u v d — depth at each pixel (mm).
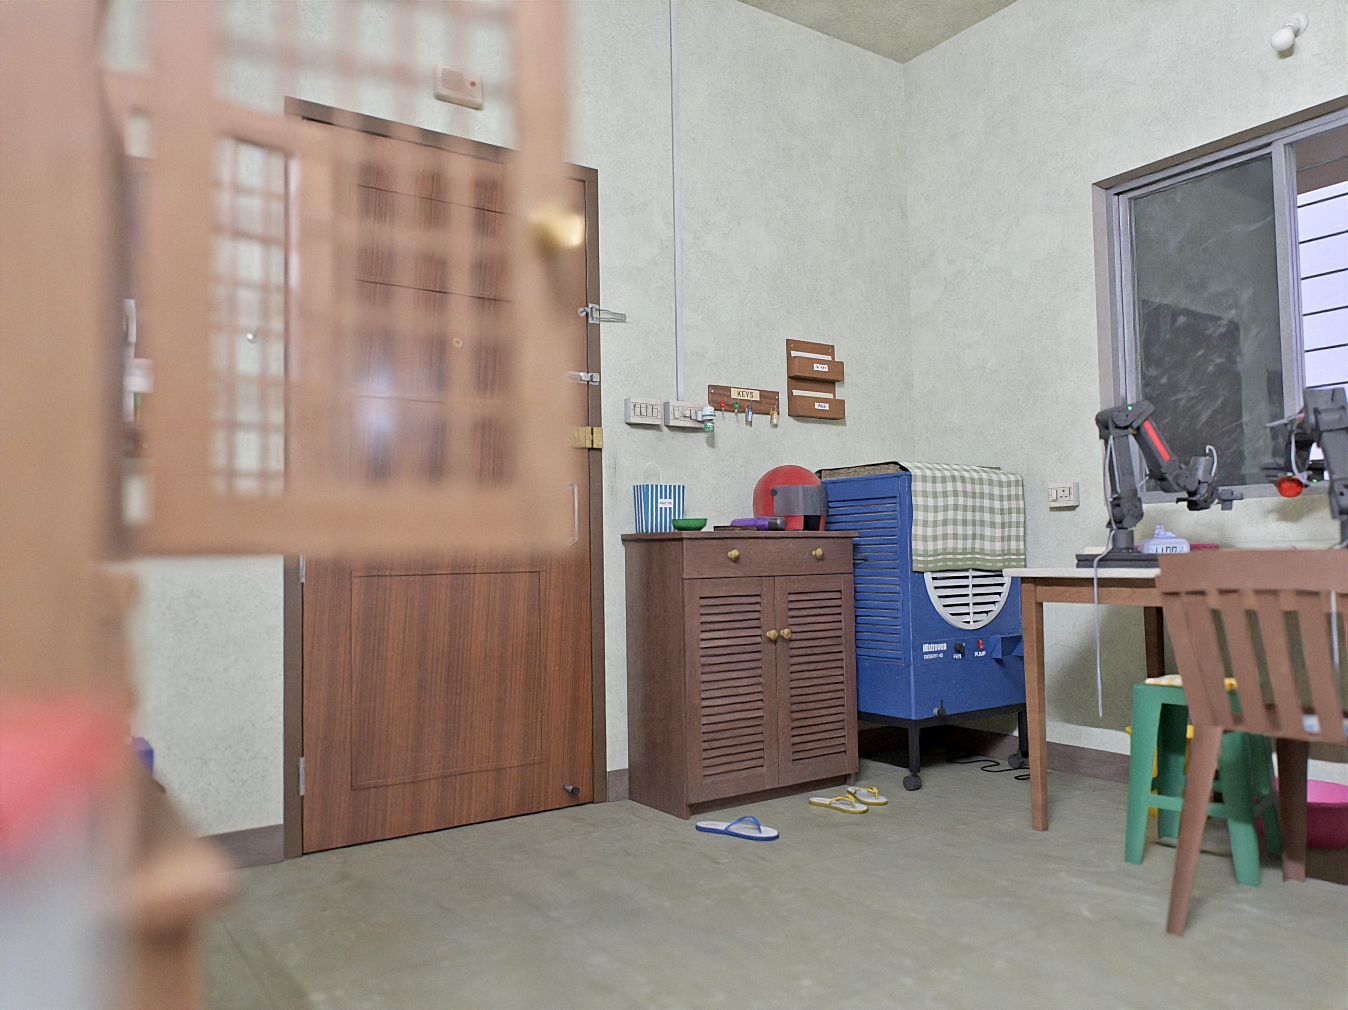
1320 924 2094
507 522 695
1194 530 3190
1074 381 3553
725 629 3116
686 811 3007
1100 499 3463
